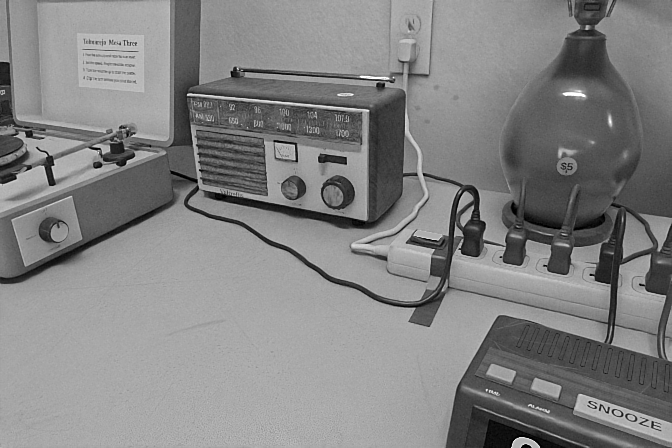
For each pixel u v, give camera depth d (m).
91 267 0.617
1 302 0.551
